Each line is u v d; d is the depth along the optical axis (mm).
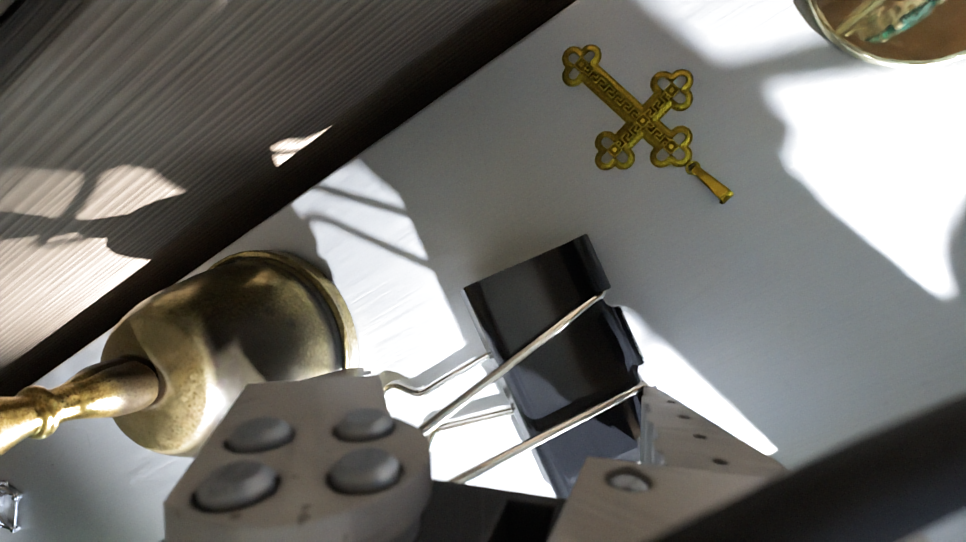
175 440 112
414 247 136
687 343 119
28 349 197
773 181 111
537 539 52
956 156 102
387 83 146
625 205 120
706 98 113
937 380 106
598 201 122
